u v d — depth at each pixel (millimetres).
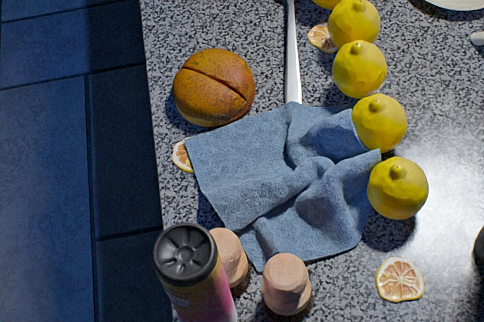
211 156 819
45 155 1970
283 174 759
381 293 718
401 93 849
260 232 753
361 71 787
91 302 1728
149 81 896
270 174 783
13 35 2224
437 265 731
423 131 818
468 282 718
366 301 718
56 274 1776
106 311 1712
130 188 1888
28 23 2245
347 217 741
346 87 806
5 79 2132
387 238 752
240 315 723
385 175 706
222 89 821
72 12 2252
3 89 2117
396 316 707
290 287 649
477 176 781
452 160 794
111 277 1758
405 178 698
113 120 2012
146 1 970
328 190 733
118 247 1800
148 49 924
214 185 799
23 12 2273
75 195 1892
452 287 717
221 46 915
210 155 820
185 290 537
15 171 1952
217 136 833
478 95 837
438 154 800
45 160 1961
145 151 1946
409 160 723
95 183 1907
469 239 743
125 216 1845
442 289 717
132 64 2120
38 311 1728
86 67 2126
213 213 788
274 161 810
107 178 1911
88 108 2049
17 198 1905
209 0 960
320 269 741
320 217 754
